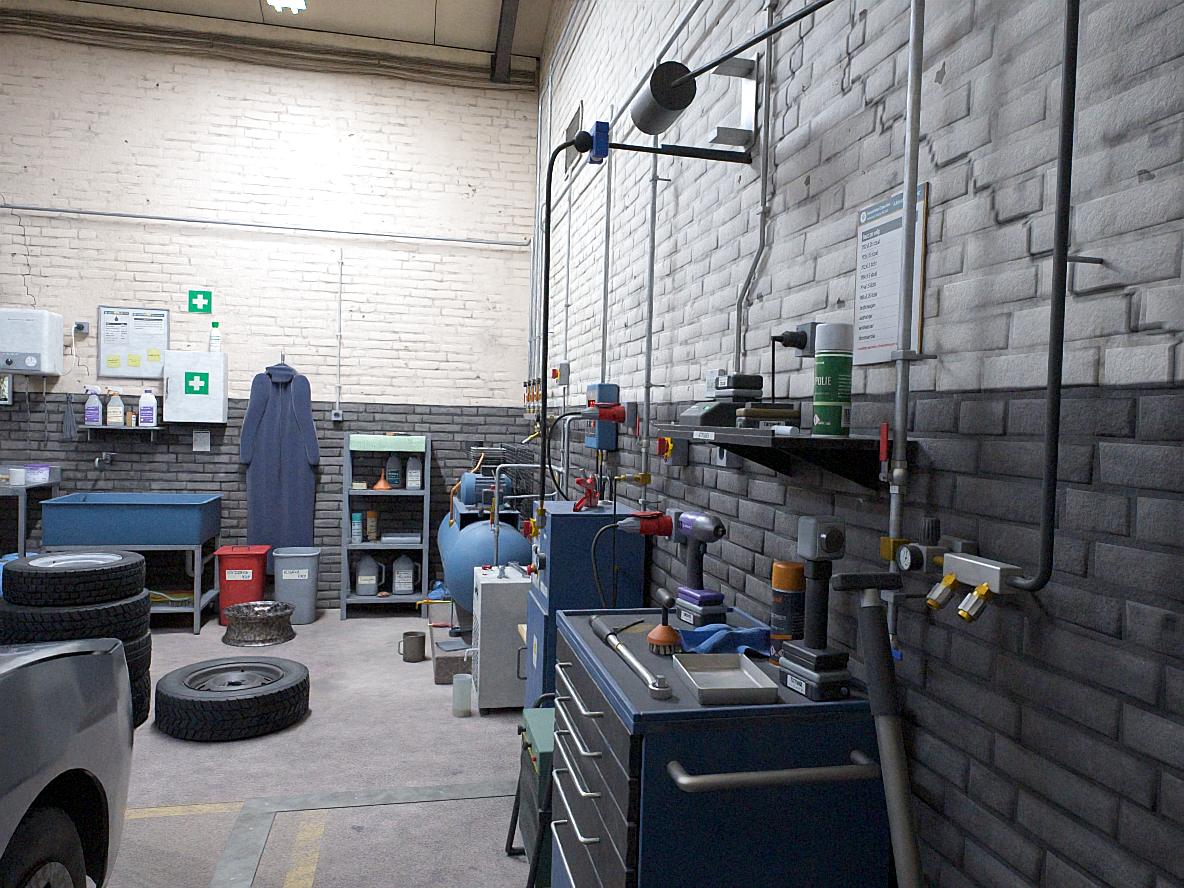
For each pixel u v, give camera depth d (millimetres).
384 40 5650
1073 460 1086
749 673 1532
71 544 4830
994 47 1256
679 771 1274
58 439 5345
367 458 5767
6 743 1378
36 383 5305
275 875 2447
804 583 1594
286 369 5507
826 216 1754
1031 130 1178
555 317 5039
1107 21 1048
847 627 1632
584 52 4329
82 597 3339
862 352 1588
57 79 5265
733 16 2293
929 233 1400
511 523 4876
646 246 3099
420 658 4586
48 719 1533
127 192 5375
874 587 1139
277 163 5564
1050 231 1133
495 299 5911
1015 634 1182
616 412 3163
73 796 1876
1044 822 1122
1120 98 1026
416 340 5803
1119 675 1009
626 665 1586
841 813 1380
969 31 1312
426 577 5549
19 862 1456
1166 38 965
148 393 5364
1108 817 1021
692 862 1326
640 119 2143
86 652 1756
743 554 2142
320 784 3050
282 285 5601
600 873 1483
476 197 5855
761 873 1353
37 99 5244
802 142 1868
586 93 4254
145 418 5352
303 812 2834
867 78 1608
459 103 5807
